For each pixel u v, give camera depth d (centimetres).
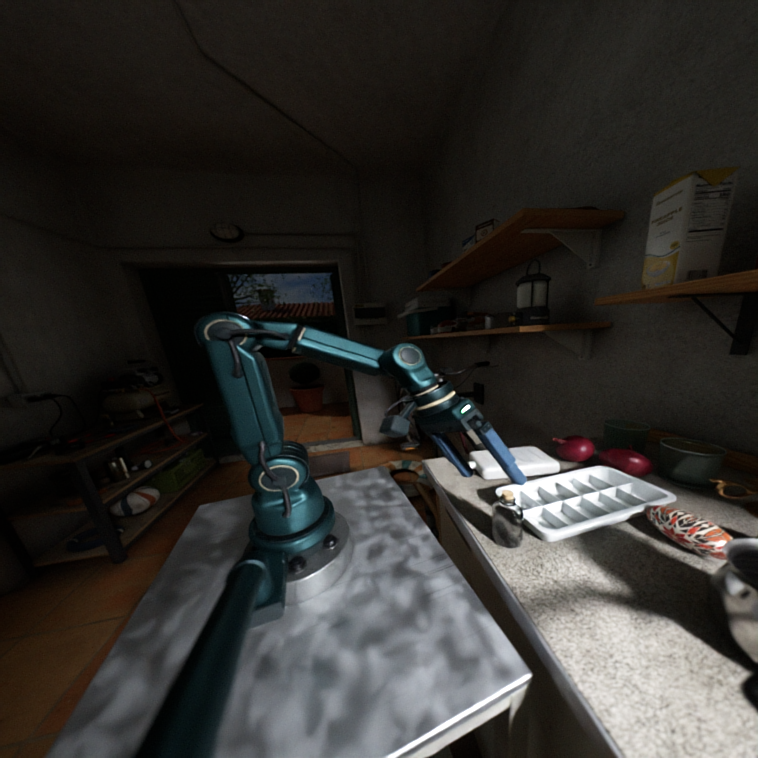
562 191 84.4
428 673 24.8
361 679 24.7
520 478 31.0
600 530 37.8
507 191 109.4
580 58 73.1
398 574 35.5
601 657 23.2
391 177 195.8
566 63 77.2
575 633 25.1
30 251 139.2
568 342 82.0
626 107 63.9
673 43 54.3
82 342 159.8
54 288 148.5
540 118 88.7
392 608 31.0
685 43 52.7
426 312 167.7
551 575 31.2
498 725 27.5
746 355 50.9
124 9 92.2
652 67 58.1
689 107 53.5
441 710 22.3
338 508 50.4
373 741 20.8
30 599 108.6
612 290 73.5
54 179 157.0
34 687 79.3
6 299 126.4
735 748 17.8
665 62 56.0
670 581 29.7
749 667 22.0
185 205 180.8
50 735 69.0
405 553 38.9
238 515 50.0
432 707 22.5
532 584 30.3
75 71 111.0
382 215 204.0
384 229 206.7
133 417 164.2
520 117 97.0
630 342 71.2
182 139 149.6
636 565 31.9
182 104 128.6
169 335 215.6
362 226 198.9
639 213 64.7
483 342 140.7
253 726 22.0
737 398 52.9
